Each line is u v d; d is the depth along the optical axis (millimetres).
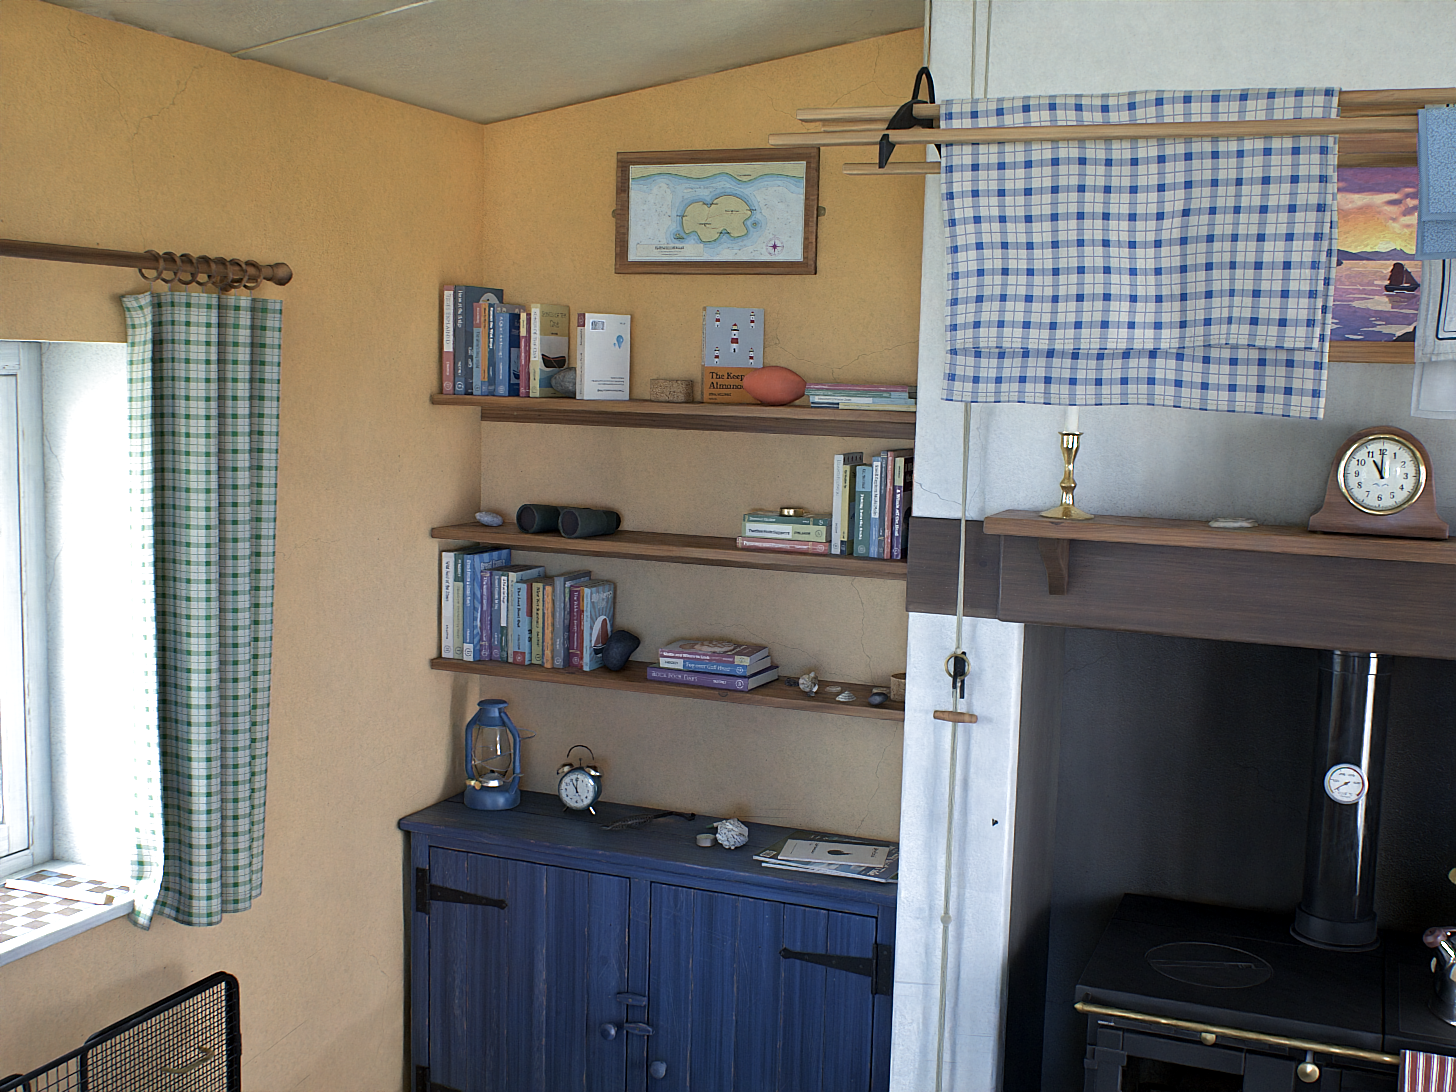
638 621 3549
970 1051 2877
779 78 3304
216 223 2785
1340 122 1690
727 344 3311
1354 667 2792
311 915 3177
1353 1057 2438
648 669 3345
